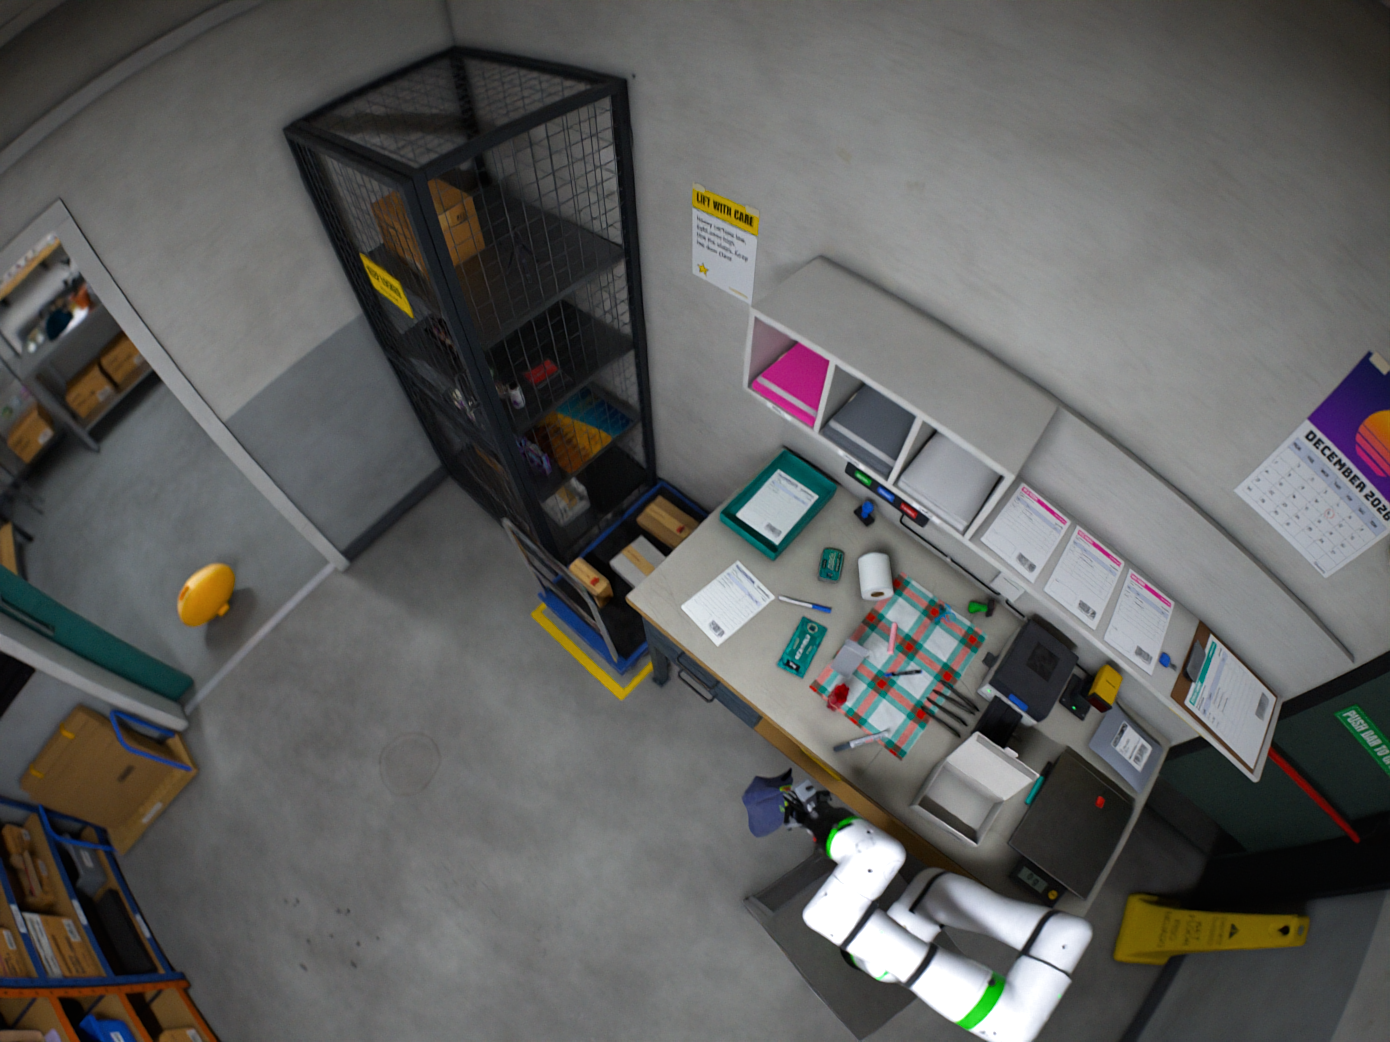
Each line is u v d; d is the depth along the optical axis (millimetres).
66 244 976
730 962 1940
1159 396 938
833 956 1346
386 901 2006
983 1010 805
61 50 641
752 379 1429
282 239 1576
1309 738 1227
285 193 1481
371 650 2532
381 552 2770
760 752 2344
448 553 2769
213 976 1725
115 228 1089
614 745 2359
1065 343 1031
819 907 1006
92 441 3063
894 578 1721
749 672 1595
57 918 1270
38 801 1541
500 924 1995
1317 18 316
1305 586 867
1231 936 1304
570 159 1657
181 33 874
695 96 1203
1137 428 1020
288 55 1177
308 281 1754
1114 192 758
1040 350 1086
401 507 2823
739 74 1086
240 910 1906
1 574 1296
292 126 1319
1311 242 541
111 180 996
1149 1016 1574
